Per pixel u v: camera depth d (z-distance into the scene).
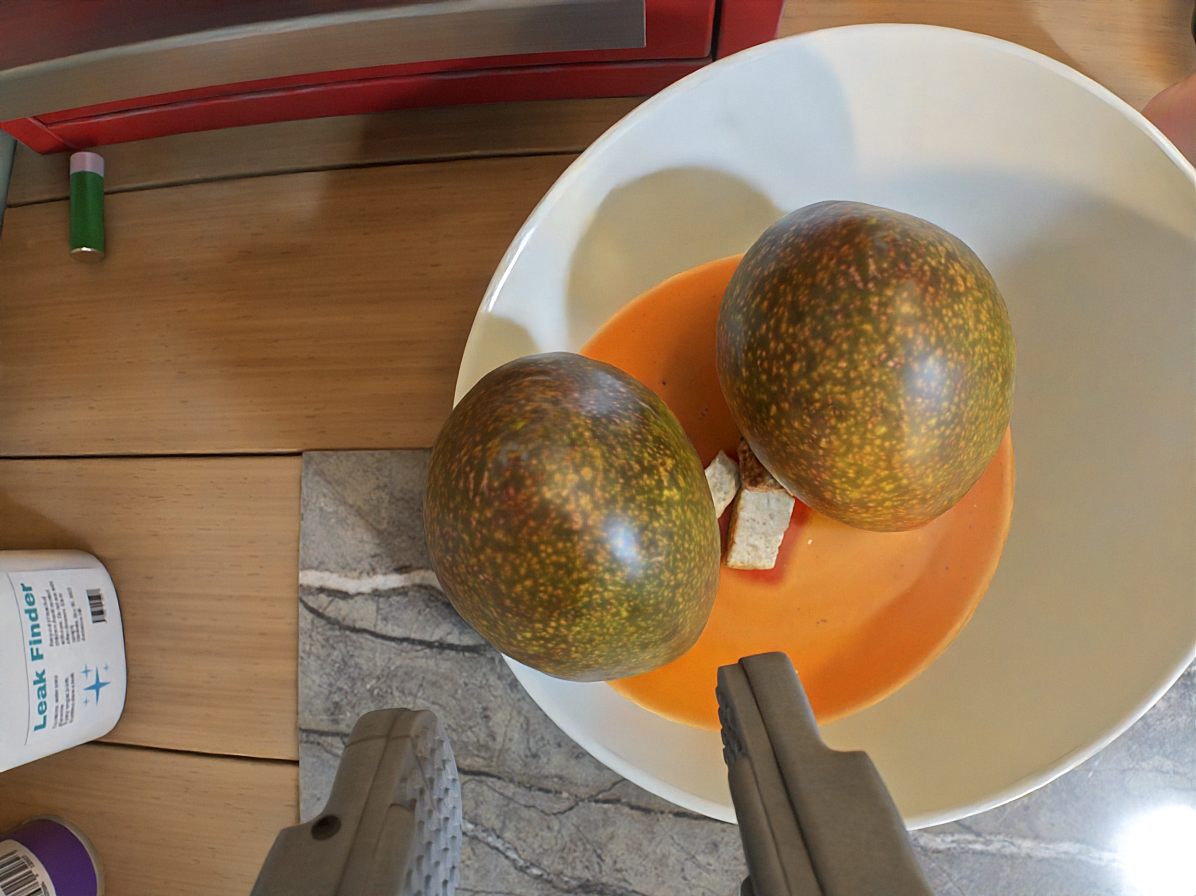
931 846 0.245
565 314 0.218
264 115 0.287
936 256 0.145
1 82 0.197
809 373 0.151
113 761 0.271
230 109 0.281
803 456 0.164
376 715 0.103
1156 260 0.168
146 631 0.275
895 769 0.190
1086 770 0.243
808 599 0.217
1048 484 0.206
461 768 0.260
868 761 0.079
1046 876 0.240
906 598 0.215
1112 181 0.167
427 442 0.275
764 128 0.196
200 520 0.278
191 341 0.287
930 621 0.214
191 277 0.290
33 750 0.224
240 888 0.262
